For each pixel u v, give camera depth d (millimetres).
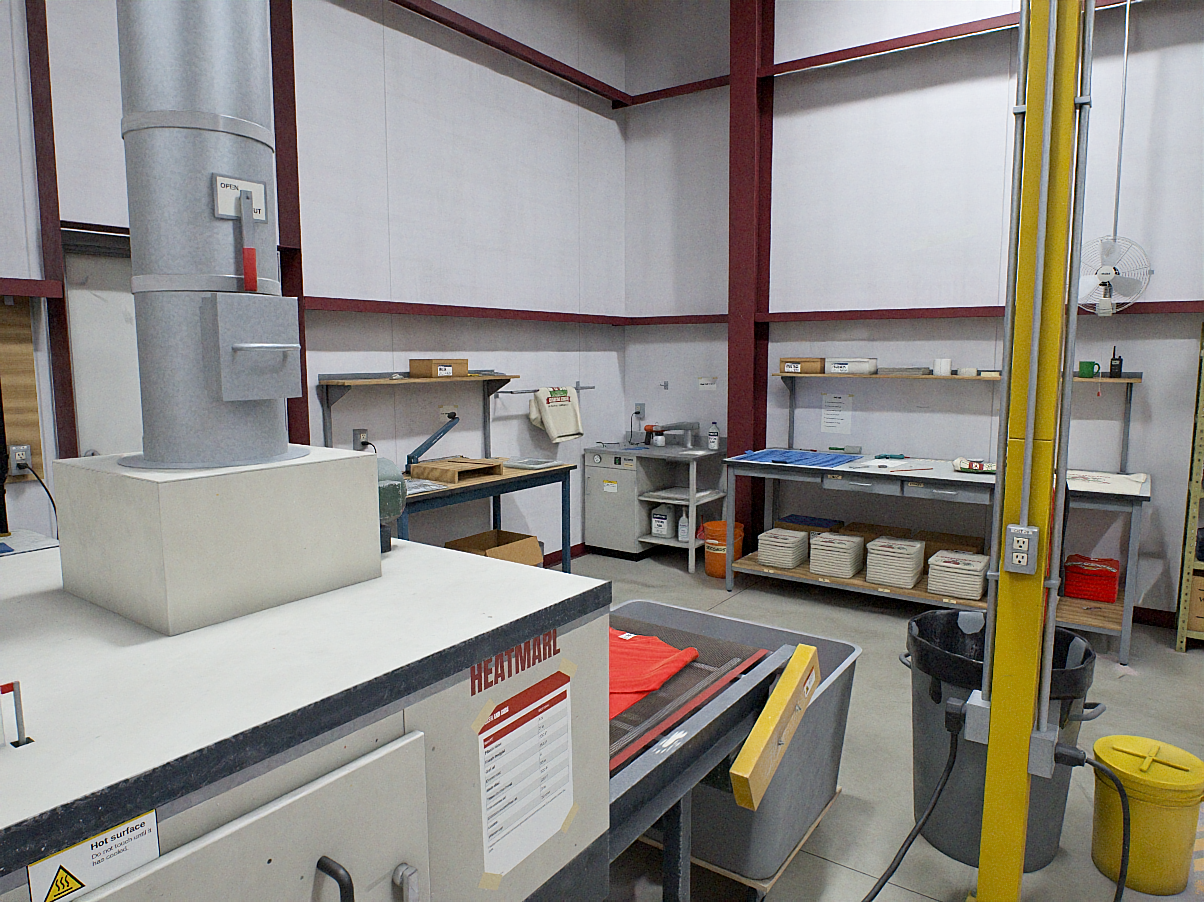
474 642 994
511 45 4953
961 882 2354
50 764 682
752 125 5423
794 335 5725
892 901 2275
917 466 4857
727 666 1985
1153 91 4349
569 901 1212
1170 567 4532
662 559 6118
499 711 1046
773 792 2091
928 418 5241
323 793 803
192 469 1072
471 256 5076
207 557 1031
